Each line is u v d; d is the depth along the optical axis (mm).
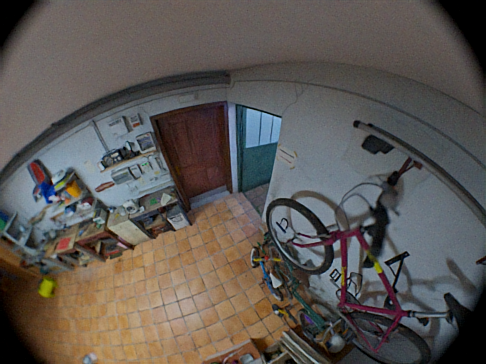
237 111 1781
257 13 150
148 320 1030
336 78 448
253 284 1588
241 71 1120
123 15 70
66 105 354
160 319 1086
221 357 691
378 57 165
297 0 86
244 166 2536
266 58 619
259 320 1168
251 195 2989
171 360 628
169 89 1149
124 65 316
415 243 248
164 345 788
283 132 1001
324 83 523
